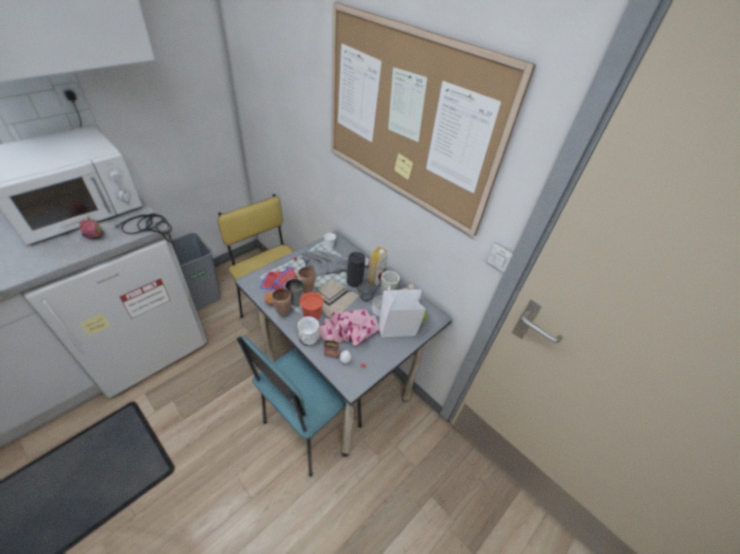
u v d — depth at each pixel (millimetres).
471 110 1167
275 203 2145
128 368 2005
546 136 1054
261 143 2244
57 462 1830
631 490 1396
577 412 1416
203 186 2415
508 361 1560
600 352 1233
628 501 1430
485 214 1318
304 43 1593
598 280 1130
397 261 1800
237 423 2030
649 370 1141
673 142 860
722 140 800
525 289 1337
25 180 1430
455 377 1881
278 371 1378
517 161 1147
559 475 1646
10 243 1568
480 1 1022
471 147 1225
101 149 1623
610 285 1111
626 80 871
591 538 1678
